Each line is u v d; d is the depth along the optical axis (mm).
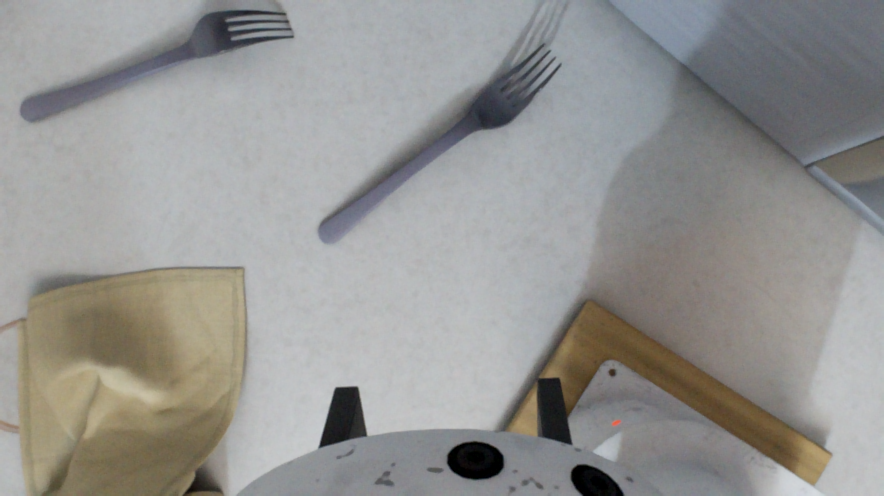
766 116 413
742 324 429
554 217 436
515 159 440
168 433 424
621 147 438
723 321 429
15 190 446
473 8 447
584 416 402
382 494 77
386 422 430
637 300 431
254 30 432
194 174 444
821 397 424
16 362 438
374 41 447
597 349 418
